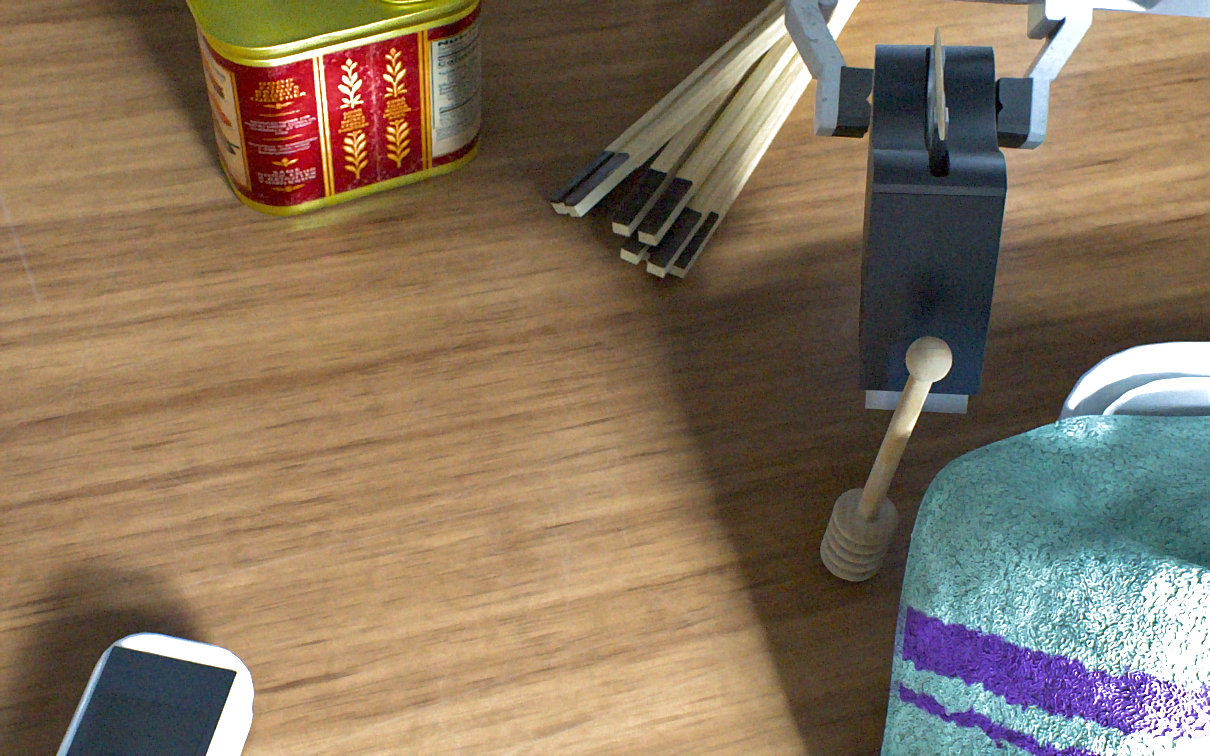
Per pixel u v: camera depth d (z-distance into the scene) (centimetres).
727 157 58.7
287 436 51.1
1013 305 57.1
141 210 56.8
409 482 50.4
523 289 55.8
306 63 51.7
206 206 57.1
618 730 45.6
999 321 56.6
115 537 48.3
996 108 45.1
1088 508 41.7
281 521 49.1
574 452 51.6
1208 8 46.0
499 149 60.1
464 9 53.1
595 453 51.7
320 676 46.0
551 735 45.4
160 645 43.0
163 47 62.2
